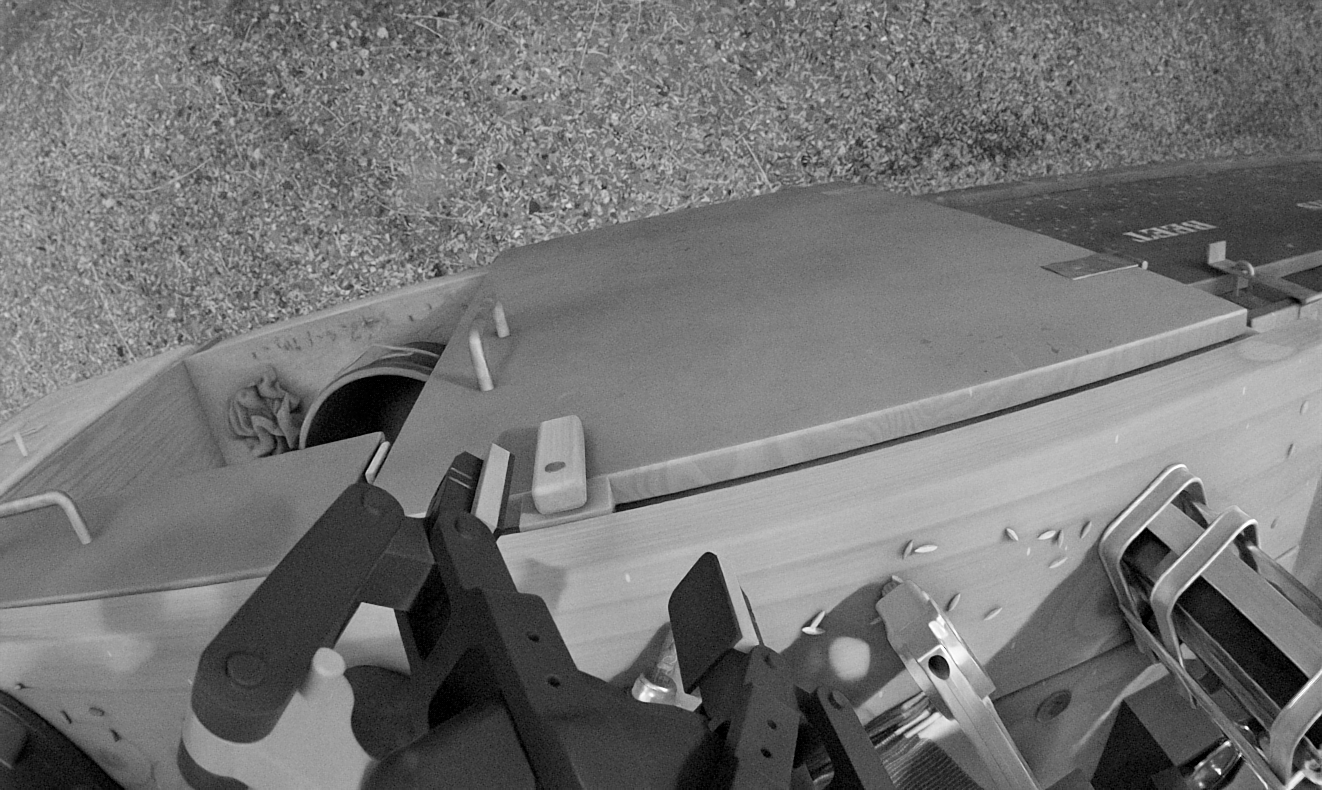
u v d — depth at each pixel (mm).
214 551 310
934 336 372
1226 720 193
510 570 254
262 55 932
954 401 307
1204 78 1024
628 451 325
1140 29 988
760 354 403
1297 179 808
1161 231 660
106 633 250
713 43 989
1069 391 316
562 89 1002
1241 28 976
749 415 332
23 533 382
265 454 1018
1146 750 291
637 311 541
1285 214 636
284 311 1095
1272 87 1027
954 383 314
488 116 1008
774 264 591
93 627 256
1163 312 328
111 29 870
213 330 1095
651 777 96
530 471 326
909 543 250
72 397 922
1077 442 243
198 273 1055
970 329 370
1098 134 1069
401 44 953
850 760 125
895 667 279
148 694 261
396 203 1046
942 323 387
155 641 248
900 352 362
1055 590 273
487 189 1051
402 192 1041
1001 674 291
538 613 109
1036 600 274
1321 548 480
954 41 1000
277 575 88
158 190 992
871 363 357
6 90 870
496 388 445
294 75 952
